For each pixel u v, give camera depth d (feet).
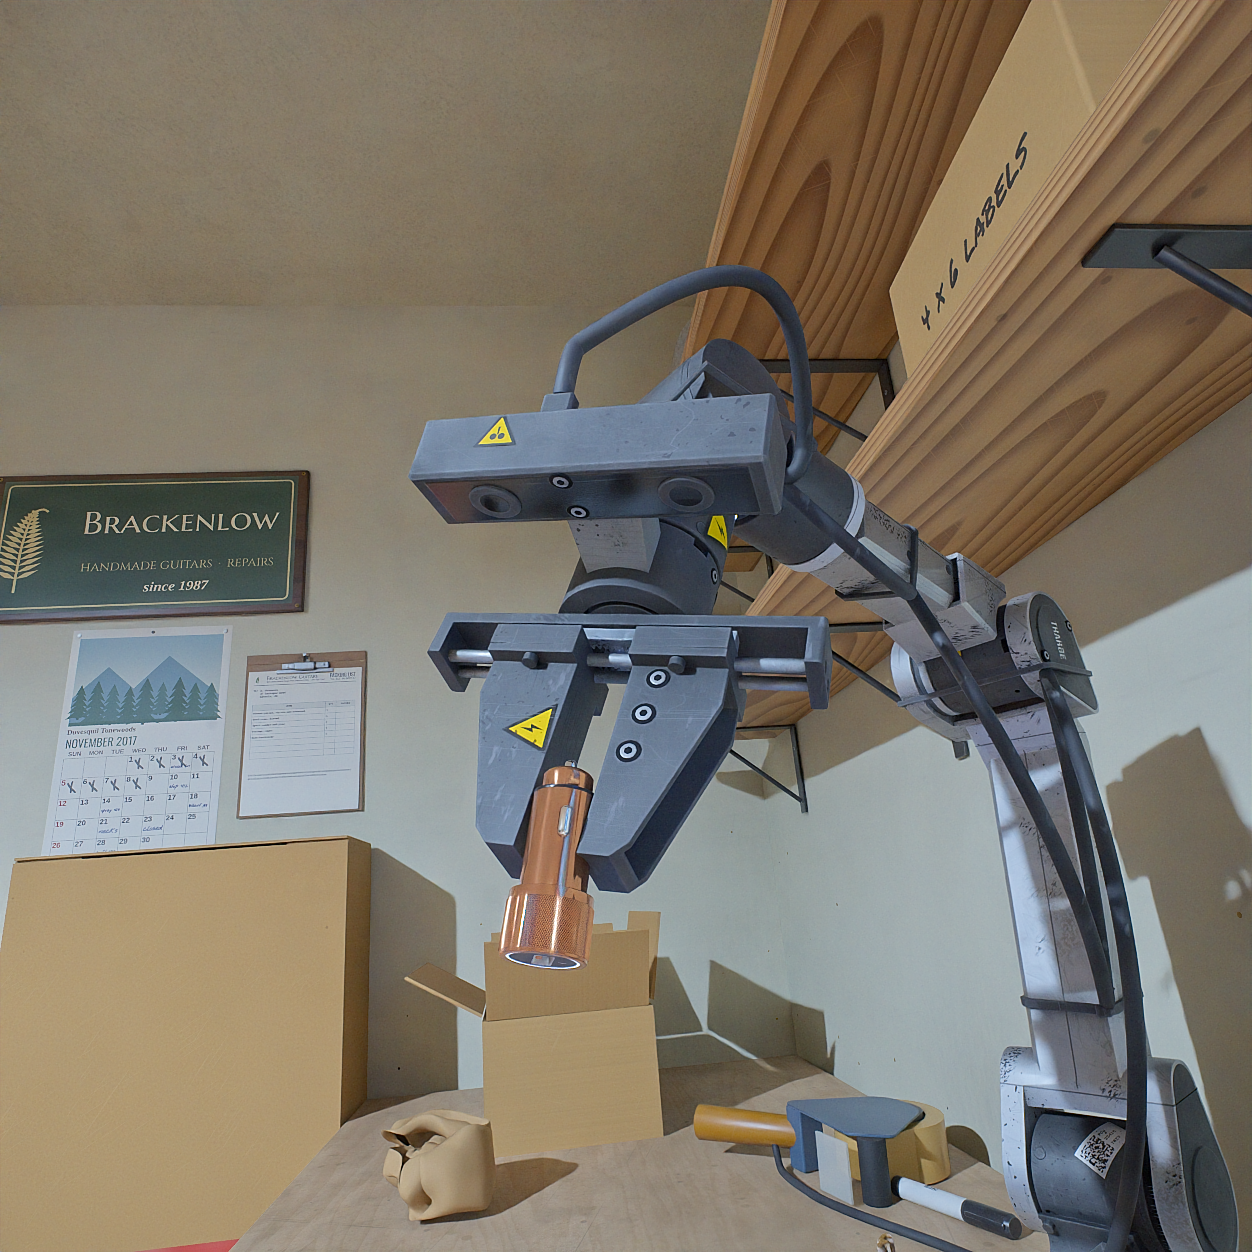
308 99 4.752
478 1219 2.650
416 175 5.296
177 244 5.676
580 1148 3.327
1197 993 1.905
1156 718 1.995
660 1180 2.876
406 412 6.123
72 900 4.245
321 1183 3.148
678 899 5.210
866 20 2.028
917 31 2.065
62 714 5.206
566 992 3.469
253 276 6.008
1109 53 1.245
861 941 3.907
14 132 4.805
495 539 5.869
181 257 5.787
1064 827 1.584
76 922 4.215
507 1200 2.801
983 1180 2.633
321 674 5.416
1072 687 1.572
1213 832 1.840
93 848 4.972
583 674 0.988
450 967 4.960
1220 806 1.819
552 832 0.807
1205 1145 1.373
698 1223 2.474
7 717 5.171
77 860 4.307
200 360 6.096
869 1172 2.507
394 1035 4.817
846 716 3.974
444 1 4.299
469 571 5.773
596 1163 3.120
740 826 5.393
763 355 3.272
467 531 5.868
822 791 4.353
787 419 1.171
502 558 5.828
